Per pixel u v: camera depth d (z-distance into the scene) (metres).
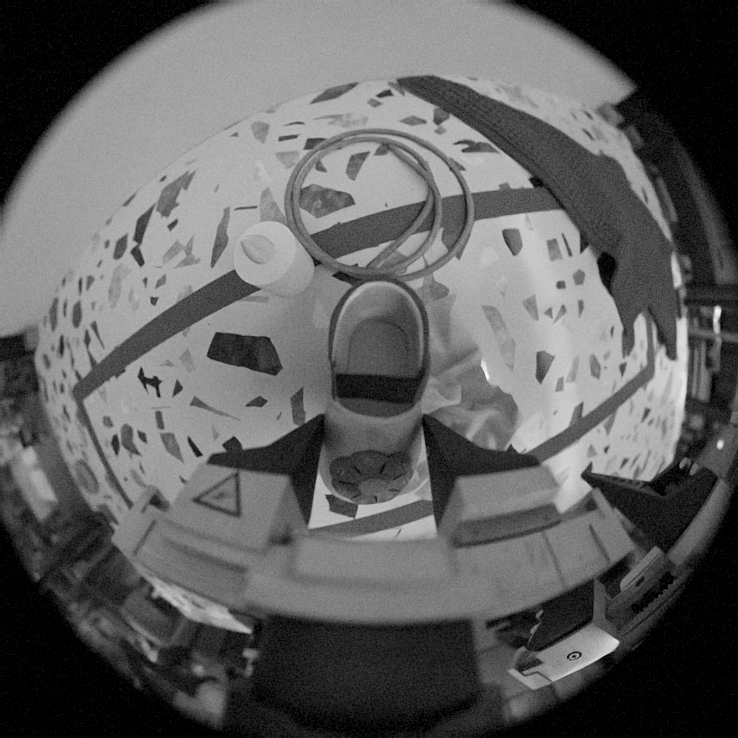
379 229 0.189
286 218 0.182
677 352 0.202
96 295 0.193
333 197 0.184
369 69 0.138
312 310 0.200
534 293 0.196
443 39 0.088
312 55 0.104
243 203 0.184
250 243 0.114
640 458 0.232
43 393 0.218
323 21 0.062
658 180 0.704
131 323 0.200
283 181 0.181
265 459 0.083
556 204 0.178
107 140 0.078
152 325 0.201
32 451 1.247
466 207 0.184
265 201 0.184
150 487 0.068
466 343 0.199
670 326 0.178
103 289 0.192
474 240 0.189
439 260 0.188
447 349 0.202
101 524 0.244
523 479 0.065
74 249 0.164
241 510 0.059
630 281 0.180
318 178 0.181
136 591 0.500
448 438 0.099
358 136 0.172
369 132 0.168
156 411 0.215
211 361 0.207
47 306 0.191
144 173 0.156
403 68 0.139
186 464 0.225
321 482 0.225
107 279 0.191
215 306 0.199
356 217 0.187
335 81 0.149
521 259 0.191
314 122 0.169
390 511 0.230
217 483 0.067
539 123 0.147
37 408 1.109
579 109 0.139
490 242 0.189
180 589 0.282
